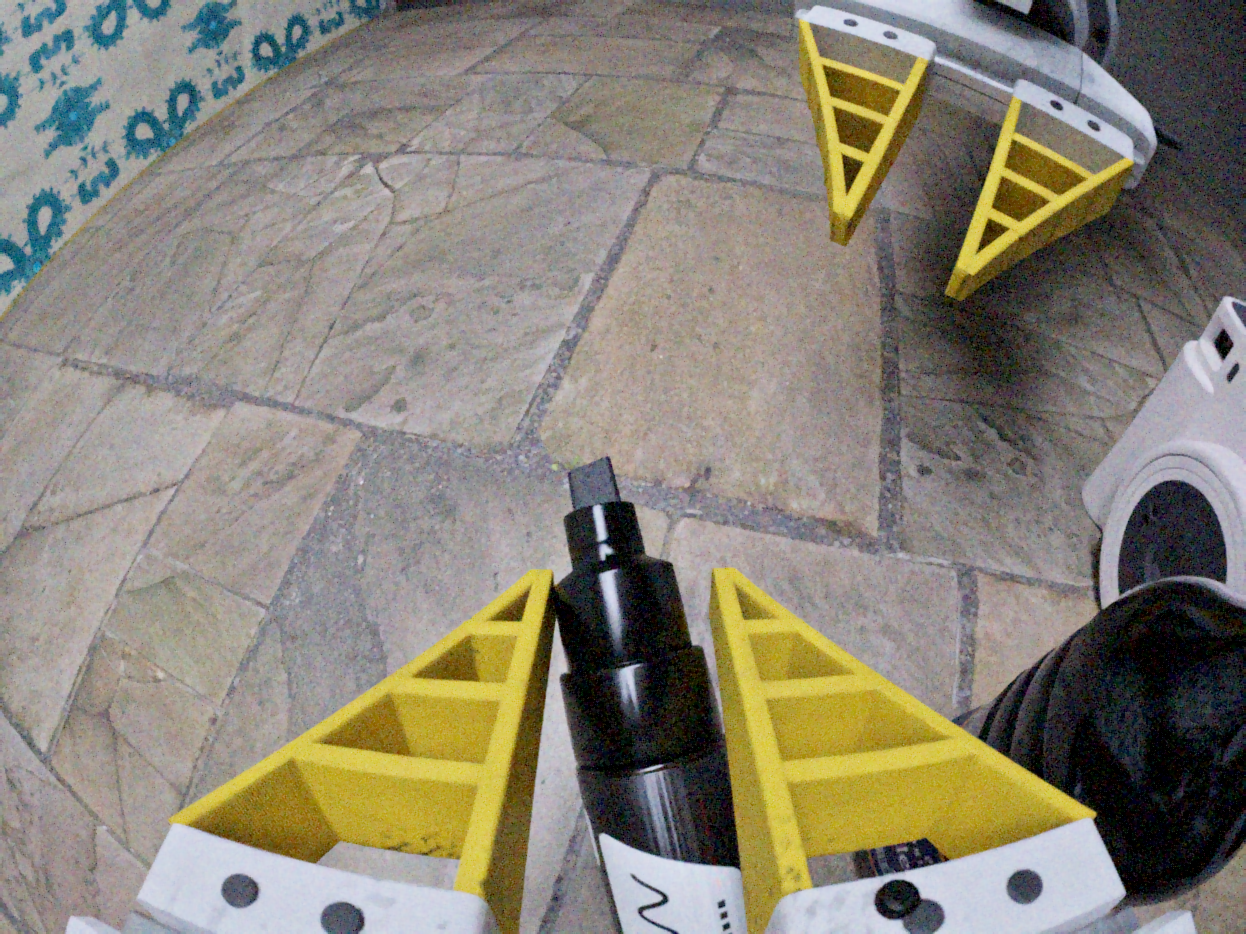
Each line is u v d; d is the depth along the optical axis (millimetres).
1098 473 213
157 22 404
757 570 215
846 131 135
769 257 320
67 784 155
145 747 171
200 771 169
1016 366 274
